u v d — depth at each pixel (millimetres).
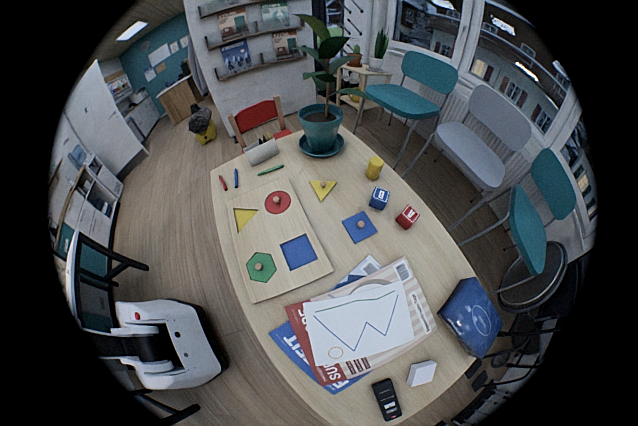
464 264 284
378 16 745
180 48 1476
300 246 332
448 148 567
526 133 283
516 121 323
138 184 1128
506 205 652
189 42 449
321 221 368
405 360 183
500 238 705
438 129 604
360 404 124
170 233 809
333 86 346
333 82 344
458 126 645
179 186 1043
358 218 364
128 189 1105
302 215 365
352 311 253
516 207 349
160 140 1652
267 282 285
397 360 187
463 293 211
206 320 493
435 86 709
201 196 975
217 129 1477
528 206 348
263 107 707
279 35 750
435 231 341
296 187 421
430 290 266
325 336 227
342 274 304
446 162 1115
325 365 190
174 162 1240
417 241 332
